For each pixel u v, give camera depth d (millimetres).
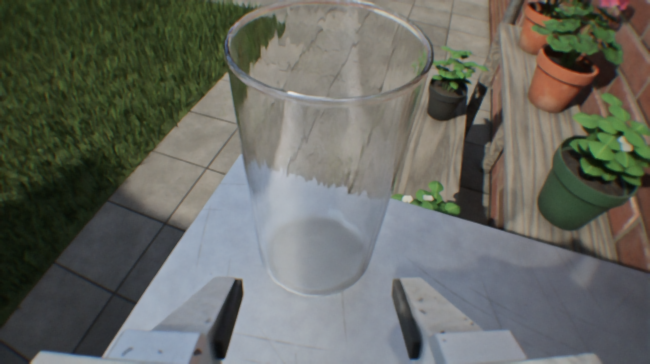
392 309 200
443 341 68
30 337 943
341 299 203
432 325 77
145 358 63
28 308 1001
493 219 1279
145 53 1930
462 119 1213
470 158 1538
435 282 212
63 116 1614
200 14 2309
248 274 211
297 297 203
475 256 225
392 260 221
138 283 1090
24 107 1597
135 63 1817
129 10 2373
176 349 66
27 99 1701
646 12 598
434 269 218
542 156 672
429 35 2306
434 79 1186
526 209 582
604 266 222
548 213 557
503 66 897
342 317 196
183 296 199
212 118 1641
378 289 208
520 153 674
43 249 1086
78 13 2295
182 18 2203
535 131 723
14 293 1028
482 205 1366
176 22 2224
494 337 69
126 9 2402
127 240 1193
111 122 1582
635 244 500
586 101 789
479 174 1476
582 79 677
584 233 552
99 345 952
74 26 2136
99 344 954
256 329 189
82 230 1207
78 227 1213
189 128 1589
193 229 230
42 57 1954
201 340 69
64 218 1197
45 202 1228
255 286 206
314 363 179
